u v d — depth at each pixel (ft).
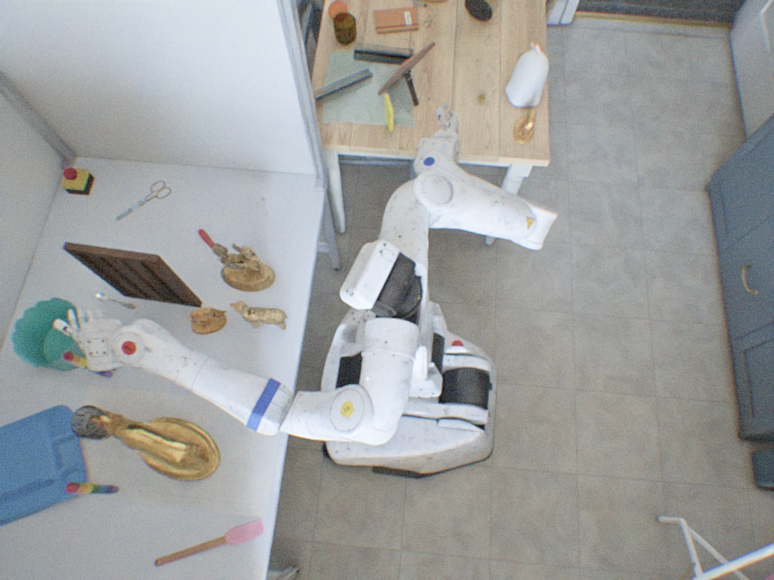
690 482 6.885
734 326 7.249
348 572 6.559
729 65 9.247
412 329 3.343
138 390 5.044
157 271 4.596
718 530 6.682
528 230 3.934
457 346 6.199
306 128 4.945
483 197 3.743
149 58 4.433
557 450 7.041
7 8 4.063
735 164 7.526
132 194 5.783
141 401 5.008
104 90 4.865
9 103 5.008
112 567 4.520
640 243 8.071
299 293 5.371
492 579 6.519
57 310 5.139
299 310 5.309
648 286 7.829
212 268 5.473
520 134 5.652
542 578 6.517
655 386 7.321
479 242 8.095
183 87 4.729
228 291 5.385
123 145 5.670
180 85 4.708
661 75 9.175
